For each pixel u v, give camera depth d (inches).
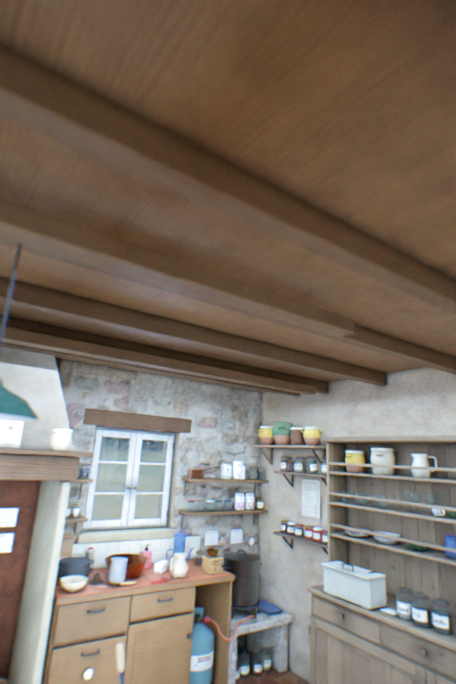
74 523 135.26
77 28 30.56
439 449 117.61
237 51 31.64
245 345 106.11
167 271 54.89
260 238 58.24
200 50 31.72
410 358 103.47
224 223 54.99
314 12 28.61
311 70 32.86
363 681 104.94
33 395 114.85
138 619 118.20
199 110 37.23
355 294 75.68
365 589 109.62
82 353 102.10
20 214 45.51
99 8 29.09
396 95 34.67
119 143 36.19
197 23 29.75
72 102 34.38
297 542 156.15
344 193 47.59
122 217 54.86
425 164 42.37
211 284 58.64
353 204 49.51
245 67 32.90
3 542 122.74
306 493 156.99
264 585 166.65
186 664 122.50
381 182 45.41
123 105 37.13
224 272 69.54
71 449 113.17
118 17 29.63
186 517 158.53
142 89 35.39
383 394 137.78
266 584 165.82
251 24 29.62
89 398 146.94
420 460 115.69
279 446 161.56
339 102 35.63
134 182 47.62
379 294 75.12
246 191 44.01
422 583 114.19
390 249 58.11
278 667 145.70
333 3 27.99
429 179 44.53
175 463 162.31
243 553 156.50
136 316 90.31
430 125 37.52
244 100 35.94
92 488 144.20
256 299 62.97
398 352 99.43
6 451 97.48
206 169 41.39
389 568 122.90
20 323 100.60
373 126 37.96
